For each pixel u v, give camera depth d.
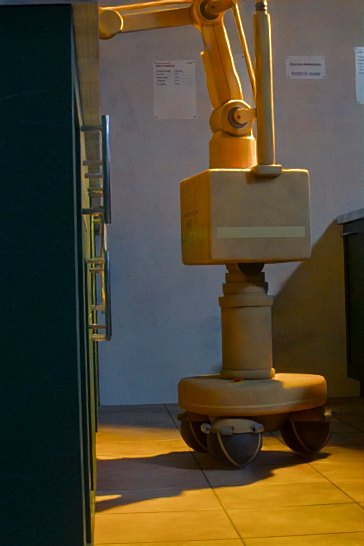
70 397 1.172
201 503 2.797
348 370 5.388
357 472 3.193
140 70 5.435
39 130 1.177
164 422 4.610
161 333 5.410
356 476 3.125
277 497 2.847
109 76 5.422
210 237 3.345
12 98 1.176
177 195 5.433
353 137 5.510
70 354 1.174
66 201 1.177
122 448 3.851
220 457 3.296
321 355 5.469
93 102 1.808
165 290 5.417
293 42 5.498
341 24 5.520
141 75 5.434
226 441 3.274
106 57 5.423
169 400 5.405
